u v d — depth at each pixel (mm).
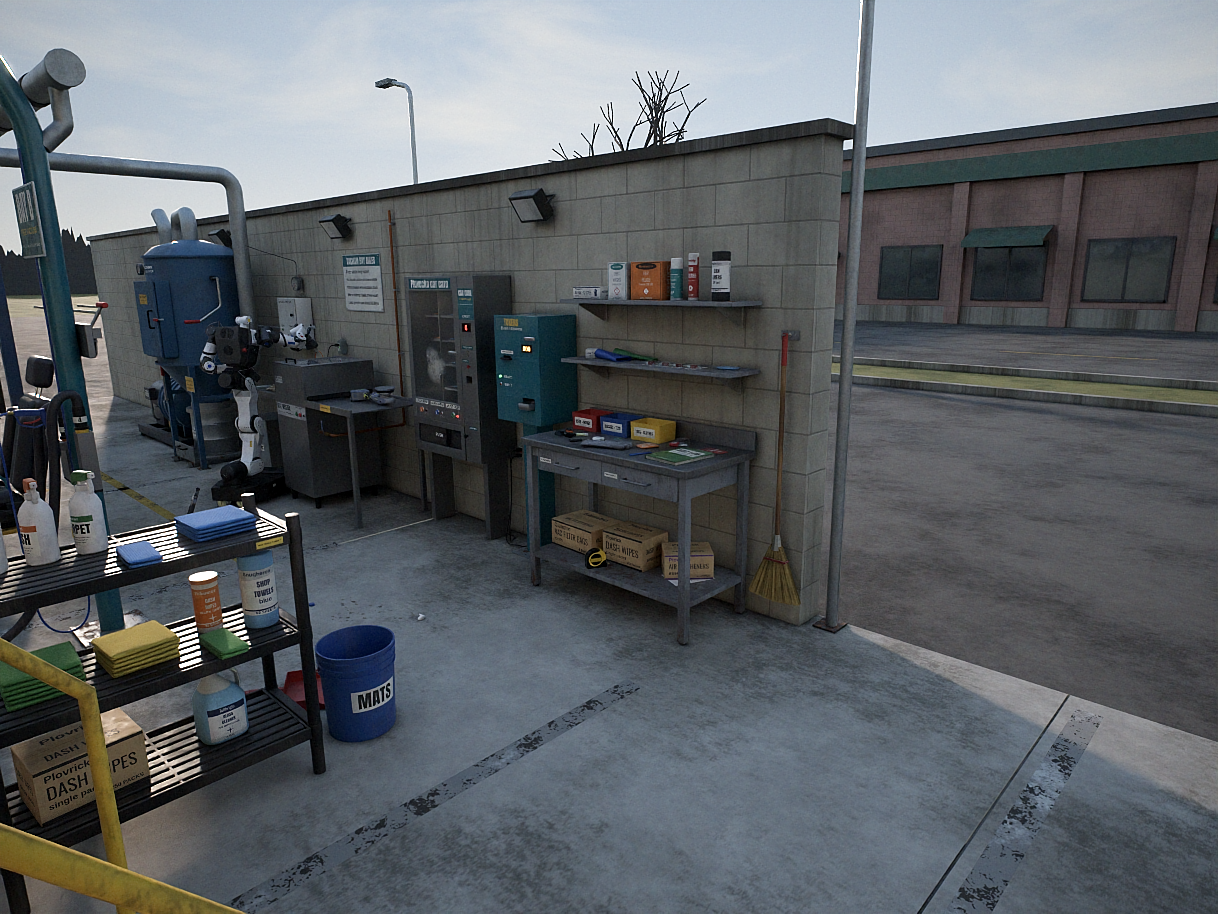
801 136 3502
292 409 6061
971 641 3809
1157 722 3110
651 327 4334
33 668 1223
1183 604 4204
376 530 5584
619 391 4590
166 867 2398
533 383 4638
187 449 7580
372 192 6030
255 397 6328
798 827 2541
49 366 4793
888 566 4794
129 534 2626
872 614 4122
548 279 4852
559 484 5116
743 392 3979
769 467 3947
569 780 2791
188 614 4213
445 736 3067
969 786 2735
